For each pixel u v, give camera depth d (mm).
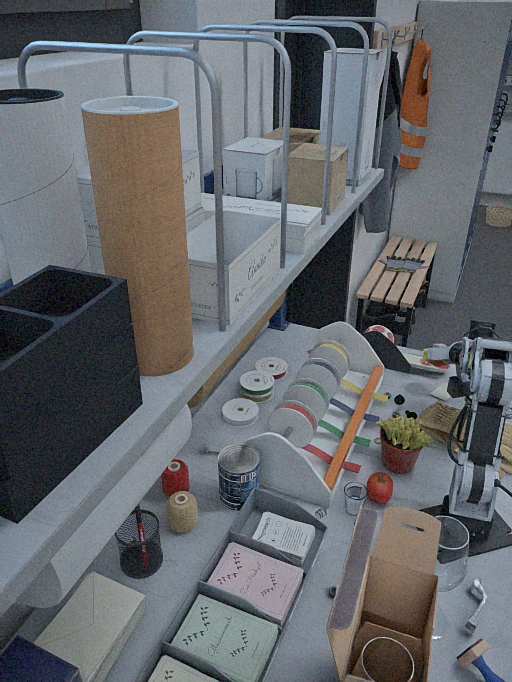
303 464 1198
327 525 1192
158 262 620
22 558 470
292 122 2680
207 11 1201
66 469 546
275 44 795
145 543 1038
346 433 1364
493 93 3266
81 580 1078
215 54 1269
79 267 700
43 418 497
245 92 1307
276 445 1202
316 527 1174
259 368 1647
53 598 660
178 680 884
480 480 1087
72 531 516
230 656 920
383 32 2538
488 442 1096
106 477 550
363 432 1444
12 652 718
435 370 1628
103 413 580
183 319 678
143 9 1208
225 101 1358
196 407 1573
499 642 980
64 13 1019
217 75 1297
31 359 466
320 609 1031
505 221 5231
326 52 1259
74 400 533
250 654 923
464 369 1265
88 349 538
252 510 1214
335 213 1201
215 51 1266
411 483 1295
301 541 1116
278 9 1506
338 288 3046
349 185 1366
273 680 924
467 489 1095
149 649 966
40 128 602
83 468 559
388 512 824
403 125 3325
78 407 541
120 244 607
